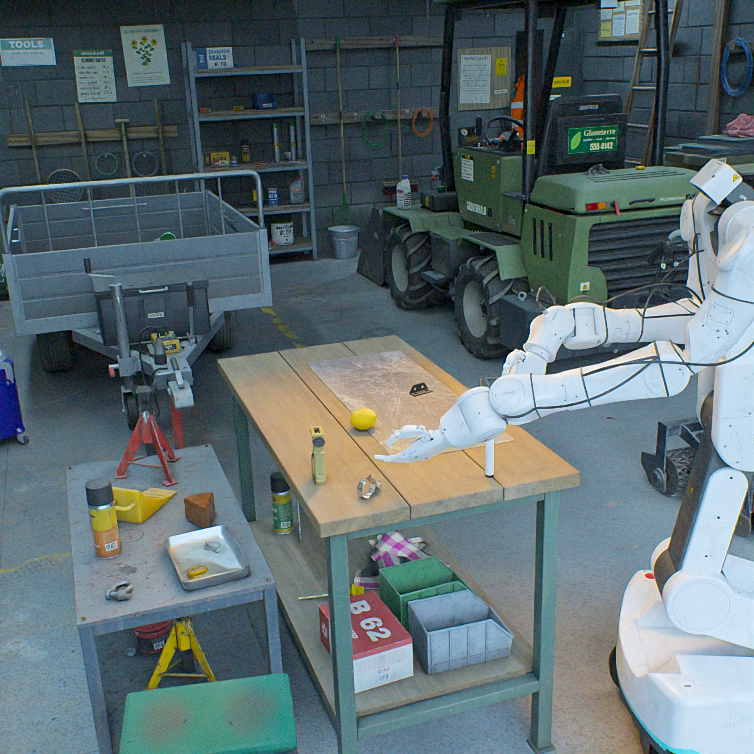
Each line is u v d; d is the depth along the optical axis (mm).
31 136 7348
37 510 3775
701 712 1991
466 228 6394
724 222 1807
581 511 3593
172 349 4110
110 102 7513
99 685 2153
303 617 2568
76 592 2214
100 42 7353
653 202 4698
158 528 2502
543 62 8084
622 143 5224
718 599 2086
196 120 7439
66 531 3596
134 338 4290
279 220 8088
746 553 3255
